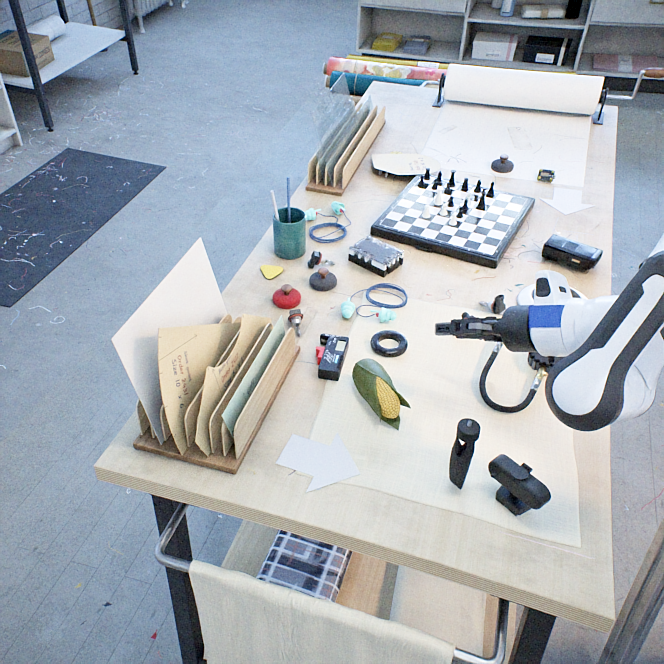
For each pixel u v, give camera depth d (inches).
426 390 51.30
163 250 129.35
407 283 61.70
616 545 83.31
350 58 146.63
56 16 182.43
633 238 134.33
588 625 39.52
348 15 238.91
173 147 162.00
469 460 42.37
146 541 82.37
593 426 37.47
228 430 45.09
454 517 42.96
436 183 72.56
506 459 42.96
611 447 94.55
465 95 89.56
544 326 41.85
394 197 73.57
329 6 245.99
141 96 183.59
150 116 174.49
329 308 58.75
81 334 110.61
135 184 147.80
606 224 69.56
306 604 42.40
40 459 91.58
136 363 43.62
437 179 73.63
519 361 53.94
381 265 61.76
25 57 156.05
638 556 82.37
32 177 148.57
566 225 69.43
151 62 201.96
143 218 137.85
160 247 130.10
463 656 40.50
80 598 77.28
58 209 139.13
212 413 45.79
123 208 140.56
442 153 81.53
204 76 195.52
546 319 41.79
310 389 51.21
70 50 177.27
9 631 74.85
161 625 74.94
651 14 175.40
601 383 36.73
